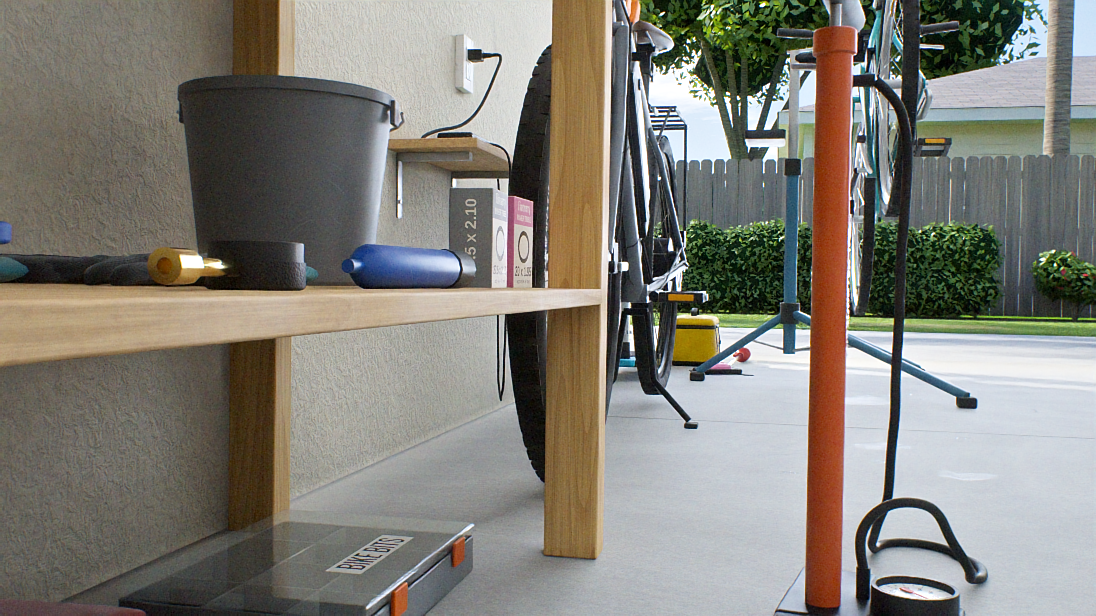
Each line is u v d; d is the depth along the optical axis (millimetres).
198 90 987
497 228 1020
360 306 499
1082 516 1456
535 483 1631
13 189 934
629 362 3325
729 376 3598
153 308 334
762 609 1015
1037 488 1656
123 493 1101
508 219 1096
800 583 1065
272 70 1268
